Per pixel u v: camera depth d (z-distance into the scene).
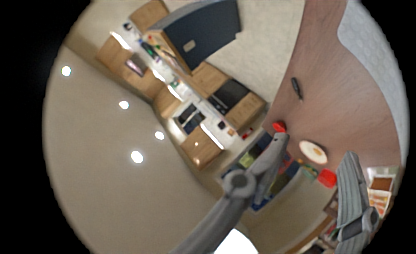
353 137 0.195
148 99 3.279
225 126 2.382
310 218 0.887
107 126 1.007
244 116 2.000
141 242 0.356
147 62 2.297
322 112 0.299
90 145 0.542
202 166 2.212
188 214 1.249
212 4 0.517
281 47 0.820
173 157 2.359
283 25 0.568
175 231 0.801
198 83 2.431
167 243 0.561
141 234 0.442
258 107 2.004
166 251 0.449
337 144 0.301
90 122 0.655
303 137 0.548
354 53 0.065
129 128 1.570
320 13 0.064
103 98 1.127
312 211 0.980
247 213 2.019
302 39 0.169
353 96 0.137
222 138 2.615
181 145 2.436
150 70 2.359
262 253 0.845
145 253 0.267
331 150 0.361
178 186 1.673
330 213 0.412
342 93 0.171
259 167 0.055
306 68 0.238
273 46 0.889
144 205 0.801
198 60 0.997
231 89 2.210
